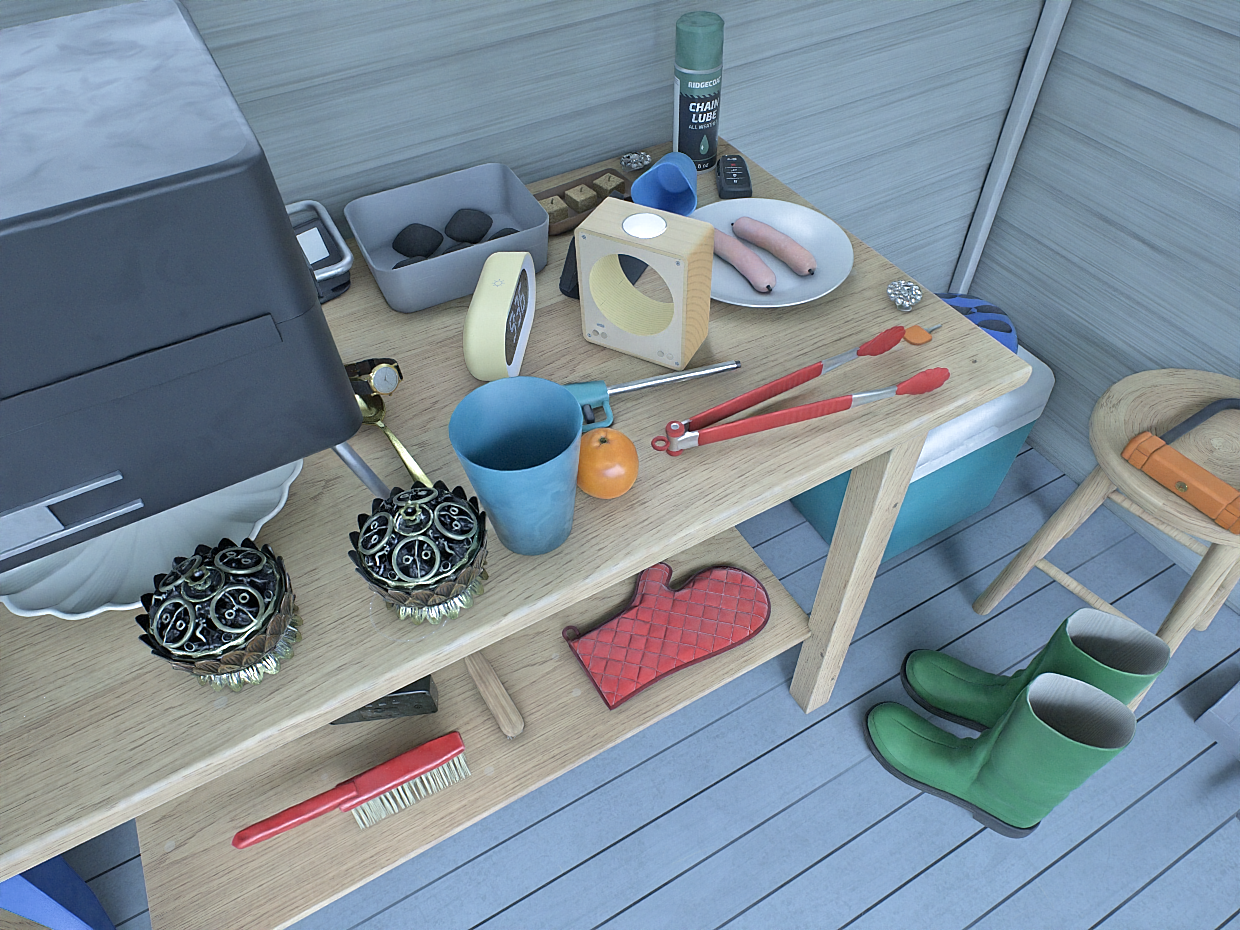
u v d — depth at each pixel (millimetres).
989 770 1130
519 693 1139
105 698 566
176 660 526
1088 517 1585
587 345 800
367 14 828
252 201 438
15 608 583
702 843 1209
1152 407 1153
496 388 596
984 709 1266
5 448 460
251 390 514
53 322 428
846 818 1227
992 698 1248
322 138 886
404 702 1087
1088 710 1028
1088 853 1185
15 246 396
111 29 545
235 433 529
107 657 587
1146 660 1061
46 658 588
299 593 619
